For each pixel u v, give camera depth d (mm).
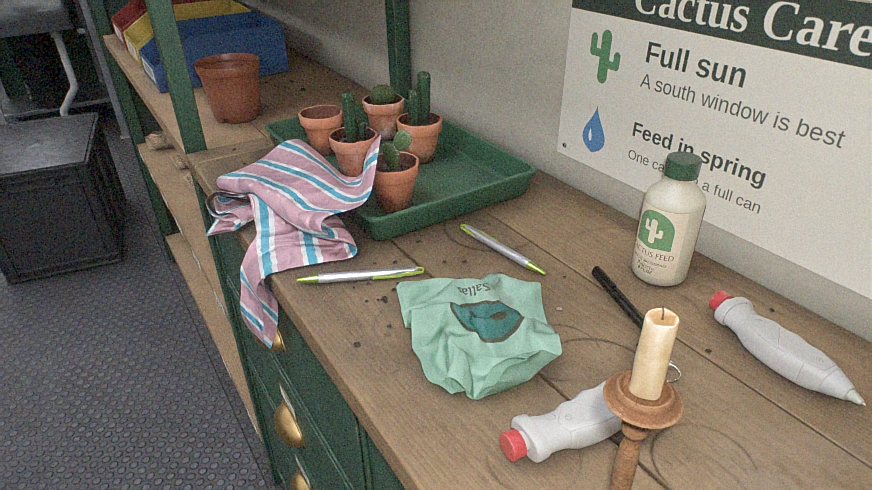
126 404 1666
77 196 2119
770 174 575
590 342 548
